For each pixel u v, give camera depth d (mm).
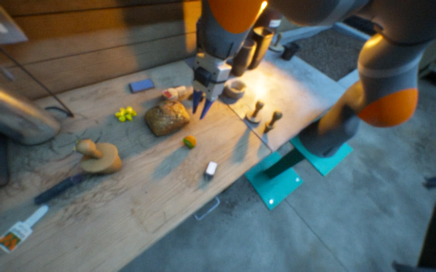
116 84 740
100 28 595
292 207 1348
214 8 262
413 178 1687
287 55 1045
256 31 819
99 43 627
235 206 1292
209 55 341
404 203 1506
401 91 475
